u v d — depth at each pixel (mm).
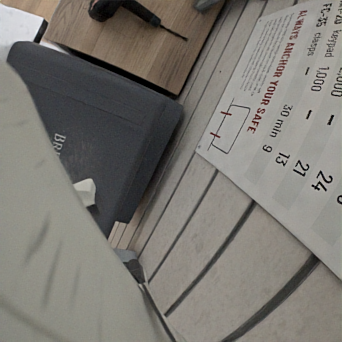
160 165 552
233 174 258
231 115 303
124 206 529
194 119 444
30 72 216
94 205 88
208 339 189
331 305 98
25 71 213
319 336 93
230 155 276
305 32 186
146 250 449
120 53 487
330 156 138
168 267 336
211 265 256
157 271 368
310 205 145
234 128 286
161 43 500
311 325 103
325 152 143
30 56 208
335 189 126
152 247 425
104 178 311
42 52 213
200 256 270
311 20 176
